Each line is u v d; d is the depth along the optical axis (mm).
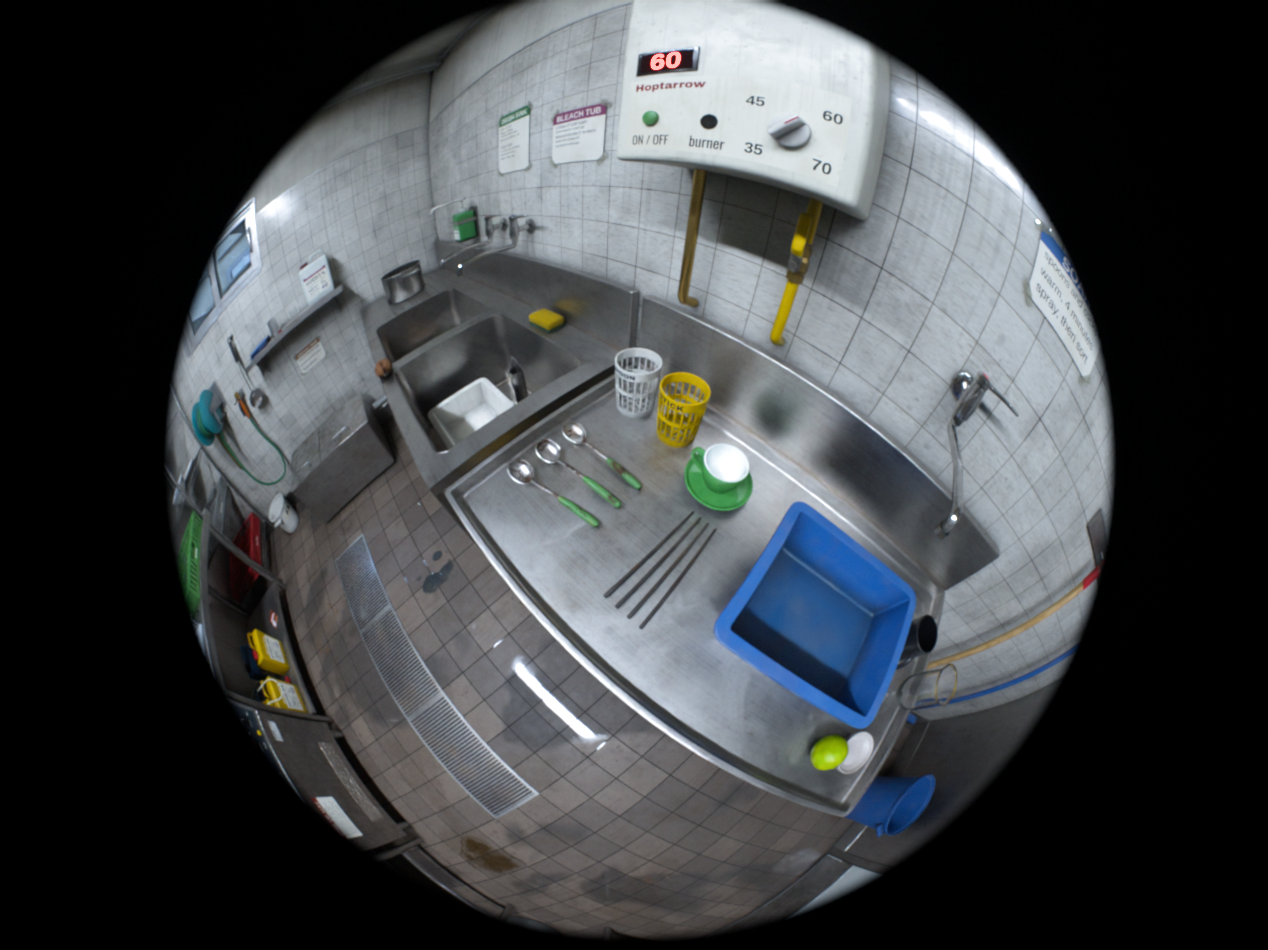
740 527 578
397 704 765
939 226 182
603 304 764
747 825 561
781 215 368
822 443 561
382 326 994
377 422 1559
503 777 683
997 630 309
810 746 312
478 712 859
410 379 838
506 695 933
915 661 377
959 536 376
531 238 811
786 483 648
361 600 1024
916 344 333
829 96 89
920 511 442
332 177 403
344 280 950
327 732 397
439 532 1333
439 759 656
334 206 566
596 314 806
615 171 487
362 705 683
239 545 668
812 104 111
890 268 296
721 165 241
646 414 735
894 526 510
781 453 654
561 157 519
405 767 556
